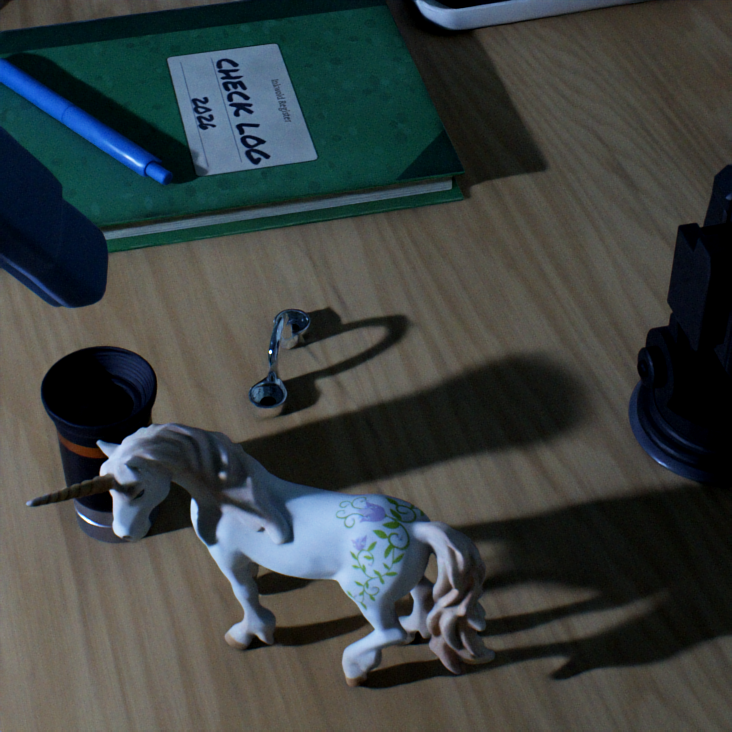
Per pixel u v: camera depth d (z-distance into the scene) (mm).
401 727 549
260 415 669
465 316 722
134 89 827
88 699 555
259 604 565
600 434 665
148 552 611
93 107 814
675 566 608
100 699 555
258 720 550
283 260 750
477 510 631
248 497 536
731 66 883
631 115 846
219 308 723
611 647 578
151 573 602
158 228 759
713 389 652
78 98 820
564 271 747
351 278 741
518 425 669
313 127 803
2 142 320
